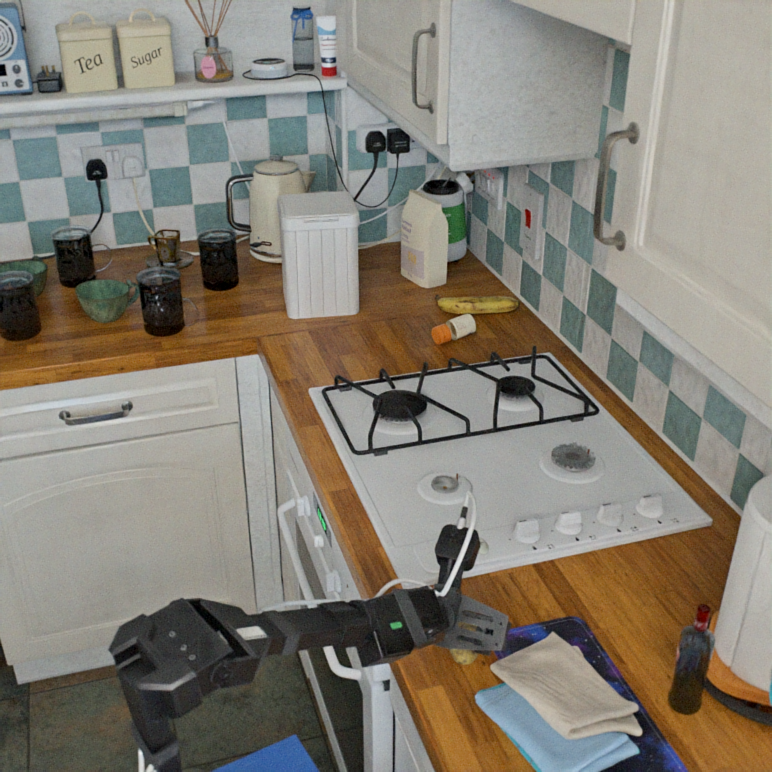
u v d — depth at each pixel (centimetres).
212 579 236.2
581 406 180.4
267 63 227.9
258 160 251.5
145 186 246.0
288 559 224.2
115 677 244.8
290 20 237.9
